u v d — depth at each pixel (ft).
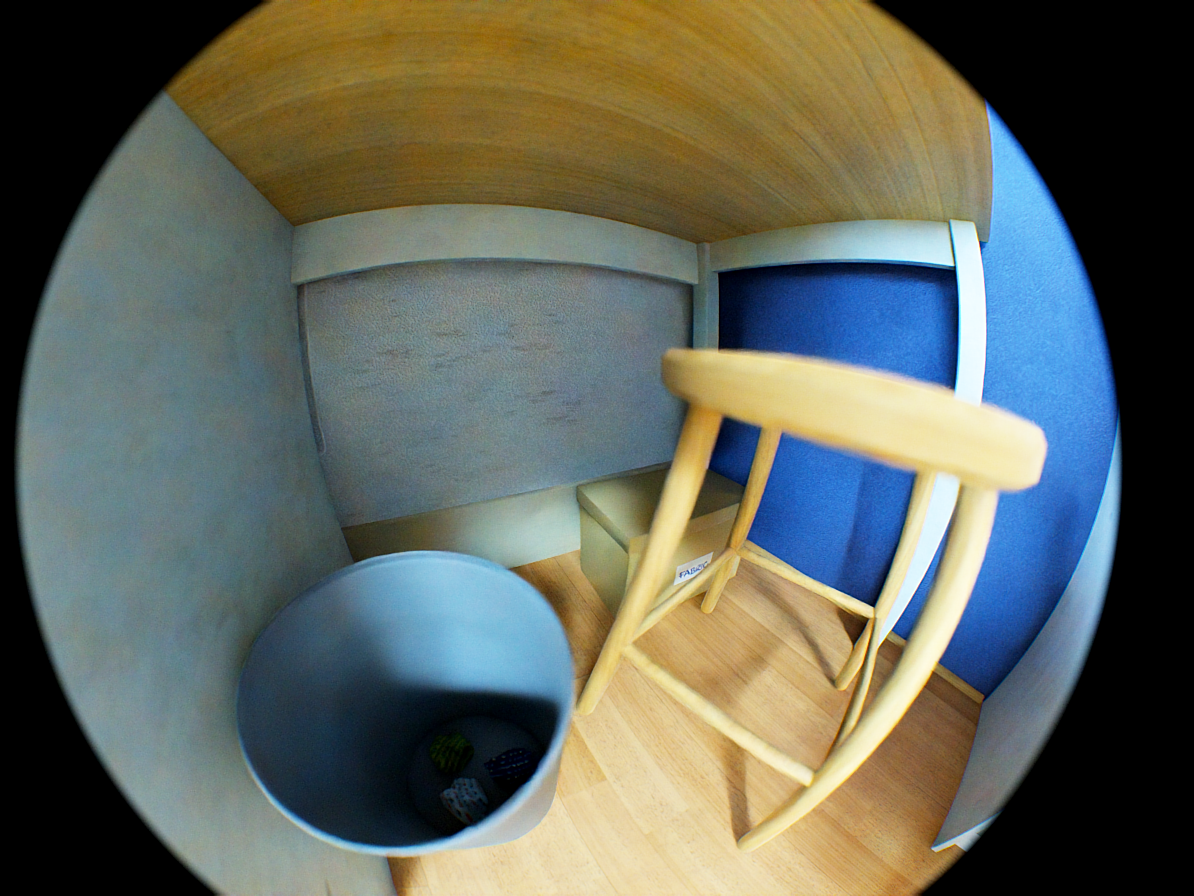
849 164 0.462
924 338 0.835
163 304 0.233
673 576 1.691
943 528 0.726
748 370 0.368
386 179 0.808
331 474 1.553
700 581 1.192
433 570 0.895
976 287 0.356
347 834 0.178
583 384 2.074
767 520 2.136
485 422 1.882
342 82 0.226
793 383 0.312
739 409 0.399
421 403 1.680
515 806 0.272
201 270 0.343
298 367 1.167
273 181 0.477
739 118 0.482
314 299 1.207
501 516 2.081
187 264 0.275
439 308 1.545
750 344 2.003
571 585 2.064
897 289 0.892
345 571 0.775
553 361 1.936
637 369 2.212
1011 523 0.415
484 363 1.762
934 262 0.528
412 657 0.948
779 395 0.333
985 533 0.172
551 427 2.079
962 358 0.544
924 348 0.852
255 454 0.757
